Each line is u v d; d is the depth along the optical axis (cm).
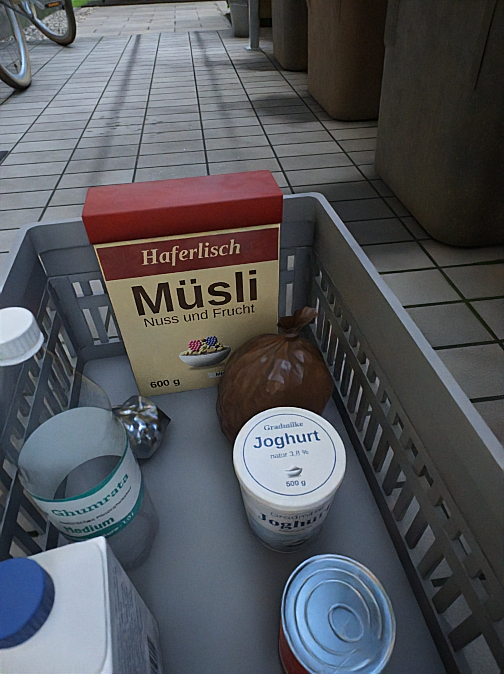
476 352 62.8
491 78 63.3
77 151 130.3
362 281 40.6
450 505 30.6
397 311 34.8
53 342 50.5
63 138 139.7
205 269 45.1
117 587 26.0
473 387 57.9
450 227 81.0
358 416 47.8
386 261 81.0
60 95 181.2
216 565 41.2
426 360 30.9
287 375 42.8
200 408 55.2
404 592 39.0
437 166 79.4
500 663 27.3
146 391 56.1
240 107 159.8
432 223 84.4
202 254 43.8
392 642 27.4
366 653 27.1
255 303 49.4
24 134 144.0
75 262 51.7
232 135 136.8
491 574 26.9
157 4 451.8
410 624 37.2
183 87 184.9
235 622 37.7
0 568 20.4
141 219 39.9
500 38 60.0
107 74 208.5
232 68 209.8
